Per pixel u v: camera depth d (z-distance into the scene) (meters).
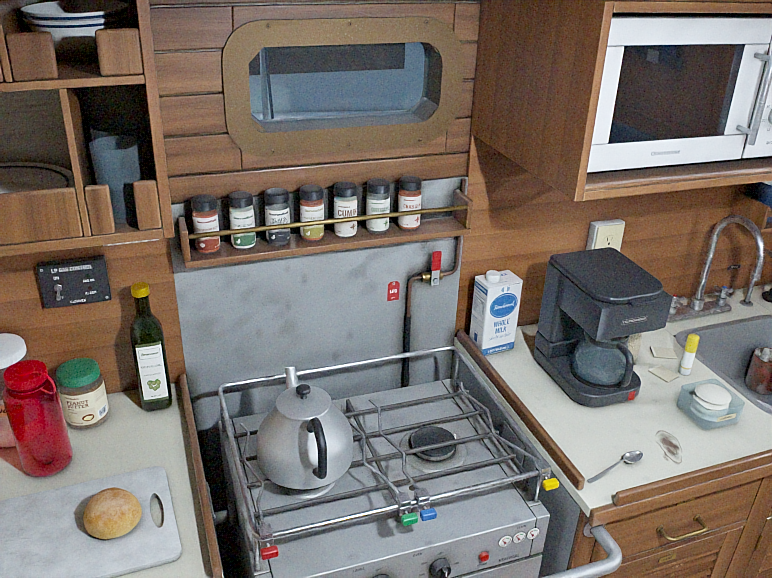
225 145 1.337
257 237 1.430
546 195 1.617
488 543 1.255
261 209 1.406
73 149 0.966
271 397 1.621
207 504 1.183
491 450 1.423
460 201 1.506
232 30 1.247
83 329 1.396
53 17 0.958
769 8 1.117
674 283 1.885
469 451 1.418
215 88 1.283
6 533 1.131
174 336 1.470
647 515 1.331
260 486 1.315
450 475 1.357
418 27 1.348
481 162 1.522
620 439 1.404
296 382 1.342
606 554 1.345
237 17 1.240
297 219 1.441
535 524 1.277
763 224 1.735
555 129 1.188
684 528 1.397
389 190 1.430
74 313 1.375
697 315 1.828
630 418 1.463
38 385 1.189
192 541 1.148
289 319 1.542
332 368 1.490
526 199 1.604
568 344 1.578
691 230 1.818
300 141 1.374
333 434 1.246
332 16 1.293
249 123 1.326
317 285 1.527
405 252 1.562
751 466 1.328
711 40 1.161
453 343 1.725
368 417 1.501
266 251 1.376
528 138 1.273
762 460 1.332
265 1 1.243
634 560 1.393
